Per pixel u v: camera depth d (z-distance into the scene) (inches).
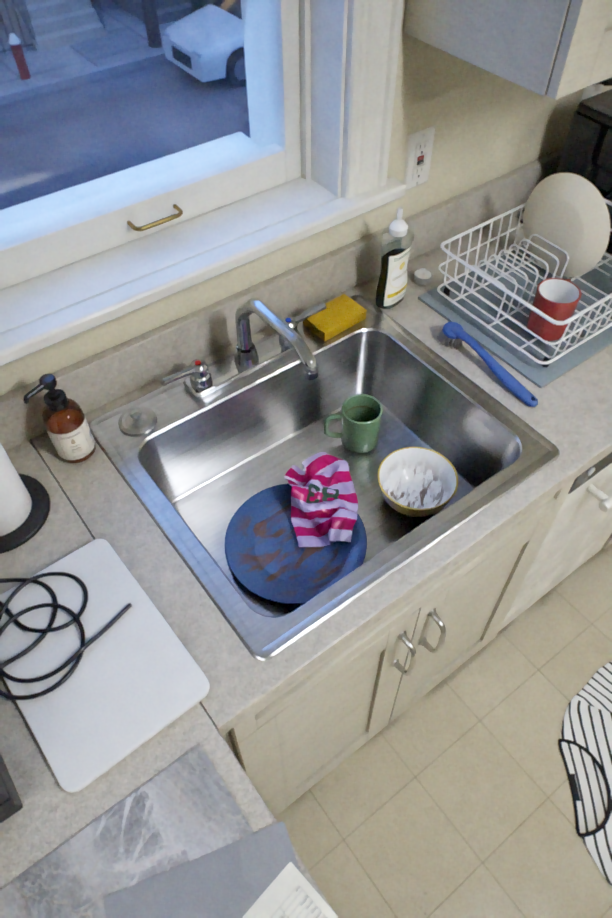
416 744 68.12
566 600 78.28
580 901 59.92
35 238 42.27
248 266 49.11
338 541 48.97
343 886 60.50
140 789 32.05
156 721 33.77
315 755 56.01
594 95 56.37
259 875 29.85
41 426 45.76
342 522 47.78
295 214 48.72
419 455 51.86
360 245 53.90
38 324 40.86
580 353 51.28
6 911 29.07
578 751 67.72
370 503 51.40
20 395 43.18
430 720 69.62
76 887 29.60
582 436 46.32
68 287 43.16
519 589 63.64
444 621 53.98
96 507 42.45
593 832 63.03
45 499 42.45
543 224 53.64
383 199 50.77
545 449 45.45
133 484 43.41
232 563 47.14
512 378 48.79
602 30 36.68
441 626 47.85
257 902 29.21
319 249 52.50
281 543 48.89
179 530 41.27
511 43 38.49
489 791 65.43
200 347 50.18
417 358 51.29
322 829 63.32
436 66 48.08
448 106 51.29
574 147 57.54
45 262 43.65
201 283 47.43
